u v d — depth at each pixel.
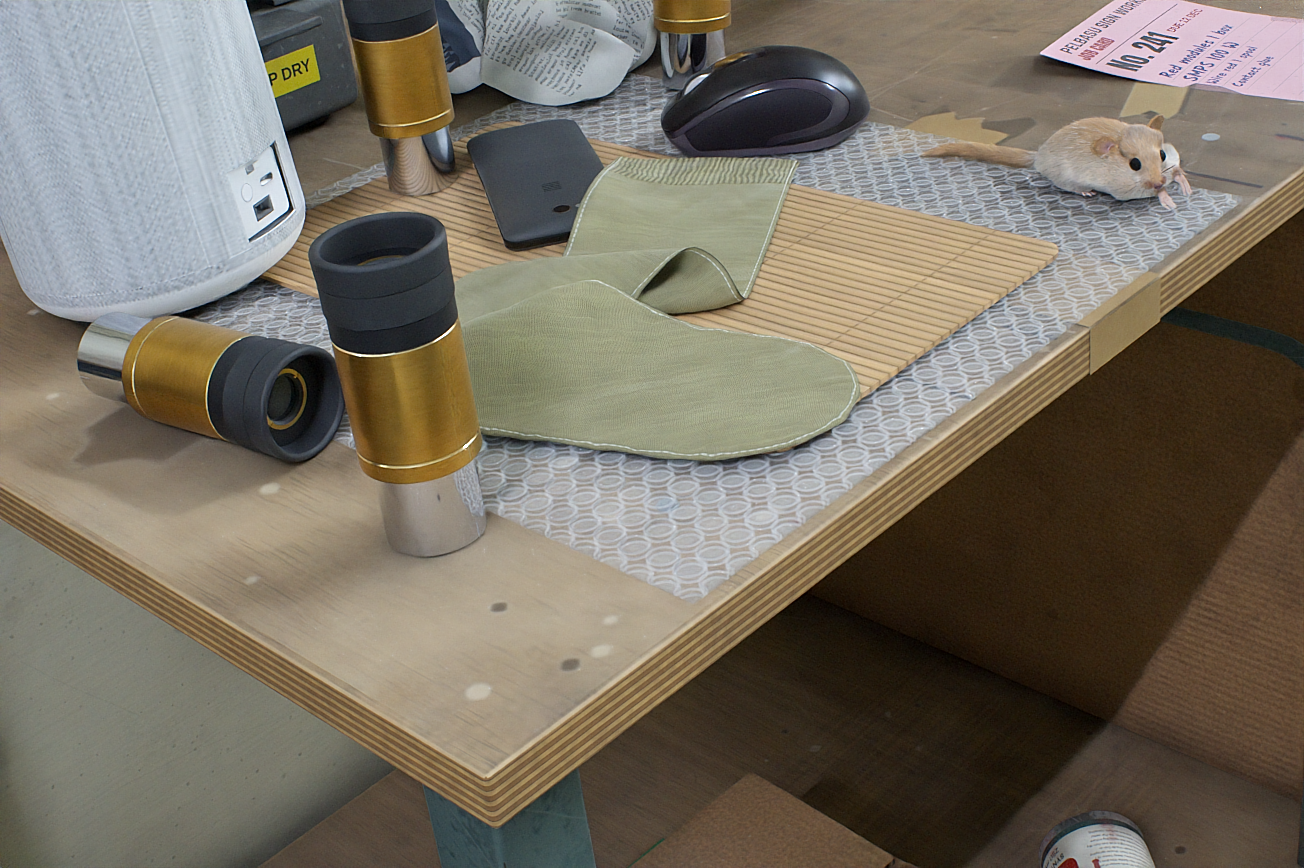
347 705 0.494
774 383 0.599
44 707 1.224
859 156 0.783
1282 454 1.176
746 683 1.495
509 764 0.459
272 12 0.850
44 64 0.643
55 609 1.209
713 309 0.658
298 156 0.868
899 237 0.694
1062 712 1.416
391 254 0.524
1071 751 1.376
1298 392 1.147
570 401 0.608
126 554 0.568
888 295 0.651
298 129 0.903
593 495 0.565
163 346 0.614
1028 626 1.414
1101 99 0.808
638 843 1.344
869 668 1.493
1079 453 1.299
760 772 1.397
